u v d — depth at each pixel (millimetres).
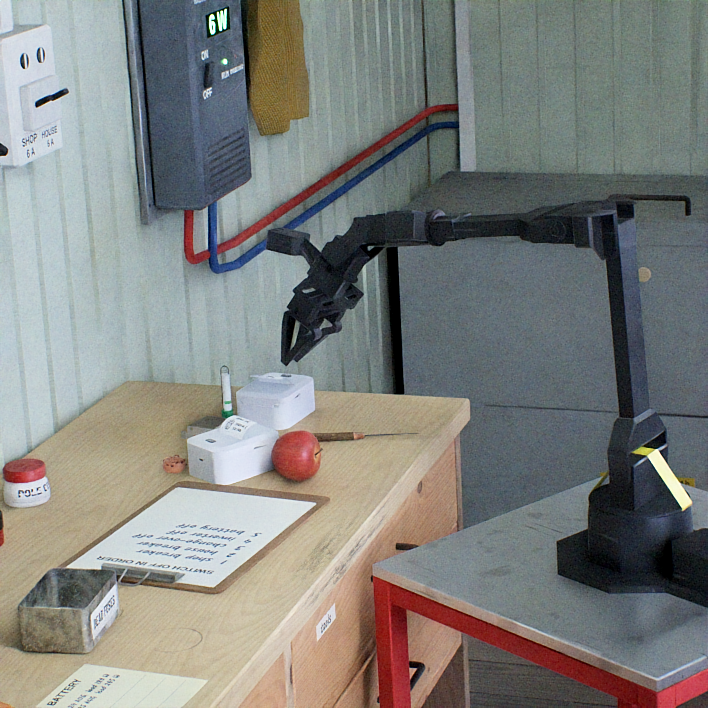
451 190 4593
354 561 2576
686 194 4444
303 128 3987
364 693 2689
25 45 2754
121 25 3195
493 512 4538
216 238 3442
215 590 2426
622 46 4605
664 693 2272
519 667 4199
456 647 3125
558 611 2440
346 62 4215
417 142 4727
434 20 4718
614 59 4626
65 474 2840
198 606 2393
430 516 2951
